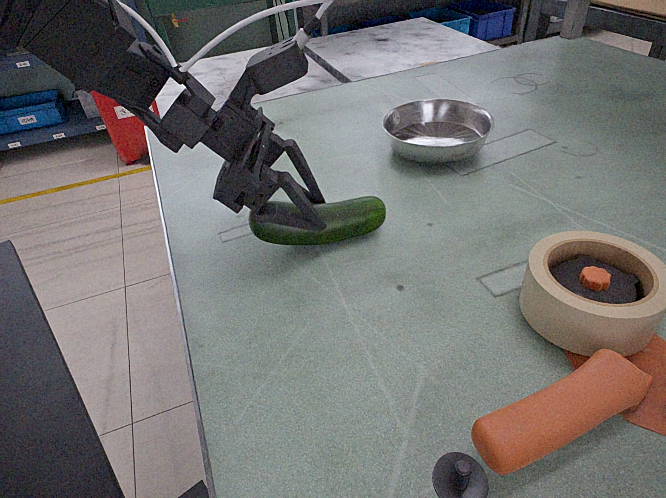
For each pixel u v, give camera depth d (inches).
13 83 108.22
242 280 18.64
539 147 25.15
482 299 16.87
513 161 24.23
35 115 100.60
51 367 15.94
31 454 13.53
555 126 26.89
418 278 17.97
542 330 14.99
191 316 17.31
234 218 22.10
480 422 11.63
